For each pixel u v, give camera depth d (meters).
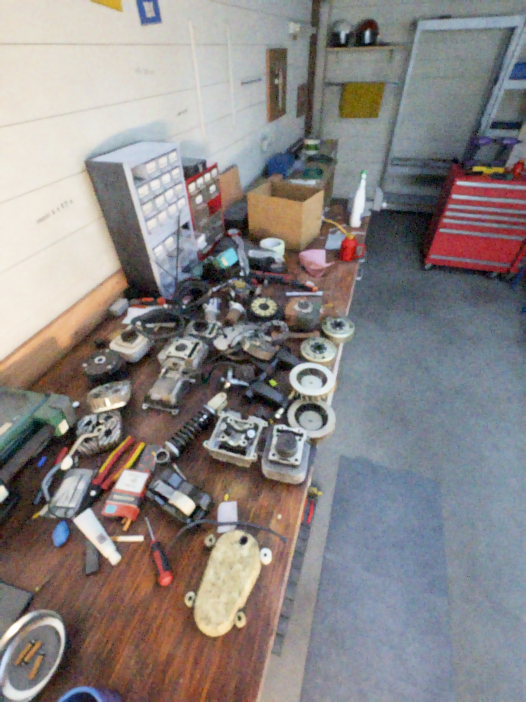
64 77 0.888
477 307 2.680
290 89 2.754
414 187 4.286
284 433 0.723
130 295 1.249
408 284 2.961
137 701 0.487
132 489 0.700
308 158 2.796
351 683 1.109
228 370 0.885
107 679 0.504
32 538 0.654
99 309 1.155
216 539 0.634
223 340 0.983
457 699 1.080
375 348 2.343
